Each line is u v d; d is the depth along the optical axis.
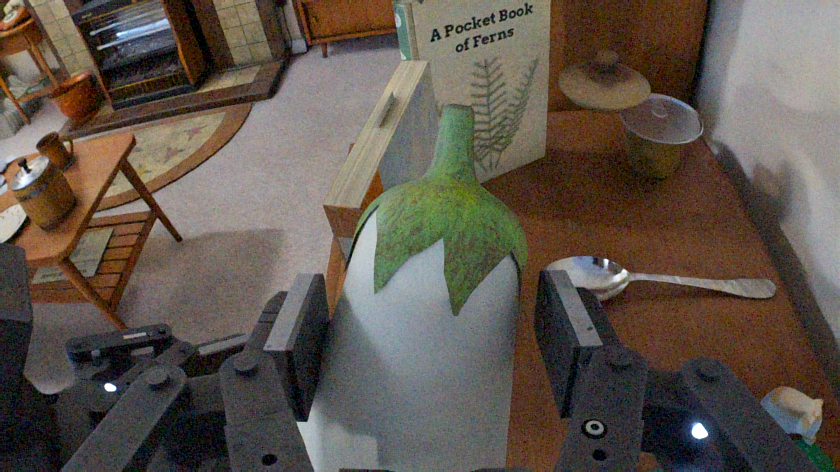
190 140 1.925
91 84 2.131
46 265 0.995
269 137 1.864
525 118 0.468
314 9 2.080
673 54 0.584
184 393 0.088
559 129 0.547
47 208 0.941
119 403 0.082
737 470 0.069
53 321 1.342
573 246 0.430
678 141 0.427
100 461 0.068
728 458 0.072
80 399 0.178
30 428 0.128
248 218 1.556
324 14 2.100
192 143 1.906
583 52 0.591
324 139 1.802
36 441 0.132
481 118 0.444
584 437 0.071
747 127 0.512
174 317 1.309
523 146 0.493
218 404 0.091
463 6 0.360
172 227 1.475
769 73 0.445
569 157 0.512
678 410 0.087
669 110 0.461
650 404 0.089
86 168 1.140
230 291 1.353
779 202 0.460
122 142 1.196
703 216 0.434
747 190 0.529
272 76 2.132
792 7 0.381
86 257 1.260
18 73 2.602
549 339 0.123
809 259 0.409
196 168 1.794
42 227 0.976
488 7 0.370
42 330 1.319
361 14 2.106
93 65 2.189
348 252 0.231
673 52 0.582
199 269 1.426
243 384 0.090
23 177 0.896
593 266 0.401
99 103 2.317
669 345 0.351
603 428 0.072
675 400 0.089
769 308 0.356
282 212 1.555
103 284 1.186
